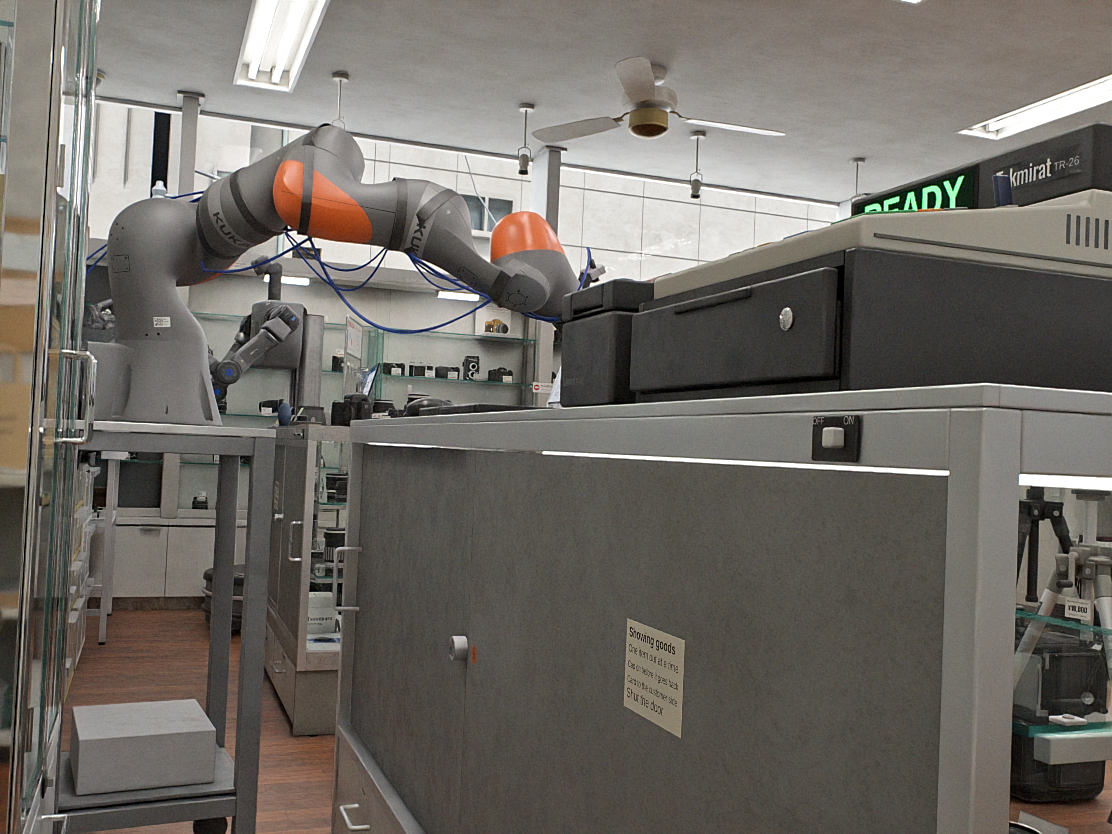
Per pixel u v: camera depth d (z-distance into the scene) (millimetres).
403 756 1737
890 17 4081
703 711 782
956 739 536
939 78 4700
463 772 1342
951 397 551
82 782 1924
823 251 746
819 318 706
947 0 3911
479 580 1319
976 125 5313
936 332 717
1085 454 552
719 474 778
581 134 5061
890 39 4292
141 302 2018
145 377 2011
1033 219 758
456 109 5427
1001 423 533
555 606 1072
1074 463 549
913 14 4045
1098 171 790
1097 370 767
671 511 846
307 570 3159
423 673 1643
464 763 1339
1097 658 2876
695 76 4807
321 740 3128
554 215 6032
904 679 579
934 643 558
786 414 694
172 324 2038
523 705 1146
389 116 5592
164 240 2022
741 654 737
